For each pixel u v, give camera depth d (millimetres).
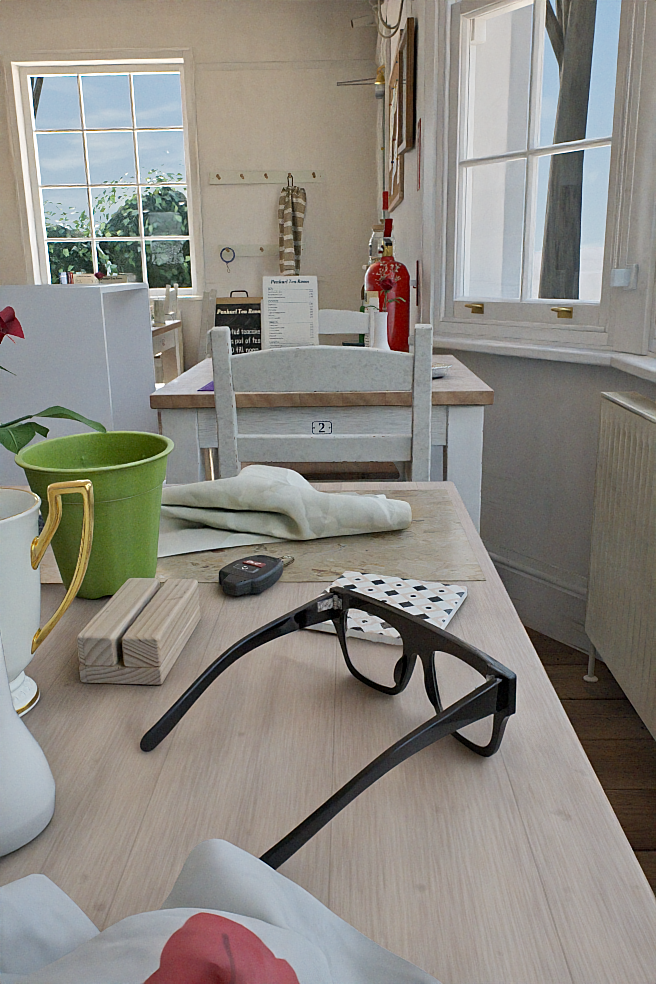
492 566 693
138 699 487
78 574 460
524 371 2222
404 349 2644
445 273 2445
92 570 621
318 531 746
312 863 350
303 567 694
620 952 303
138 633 500
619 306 1925
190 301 6154
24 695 476
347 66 5701
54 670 524
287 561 709
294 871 346
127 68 5842
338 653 540
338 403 1673
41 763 373
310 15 5629
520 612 2351
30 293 1732
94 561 618
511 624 580
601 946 306
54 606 624
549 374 2151
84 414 1802
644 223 1821
